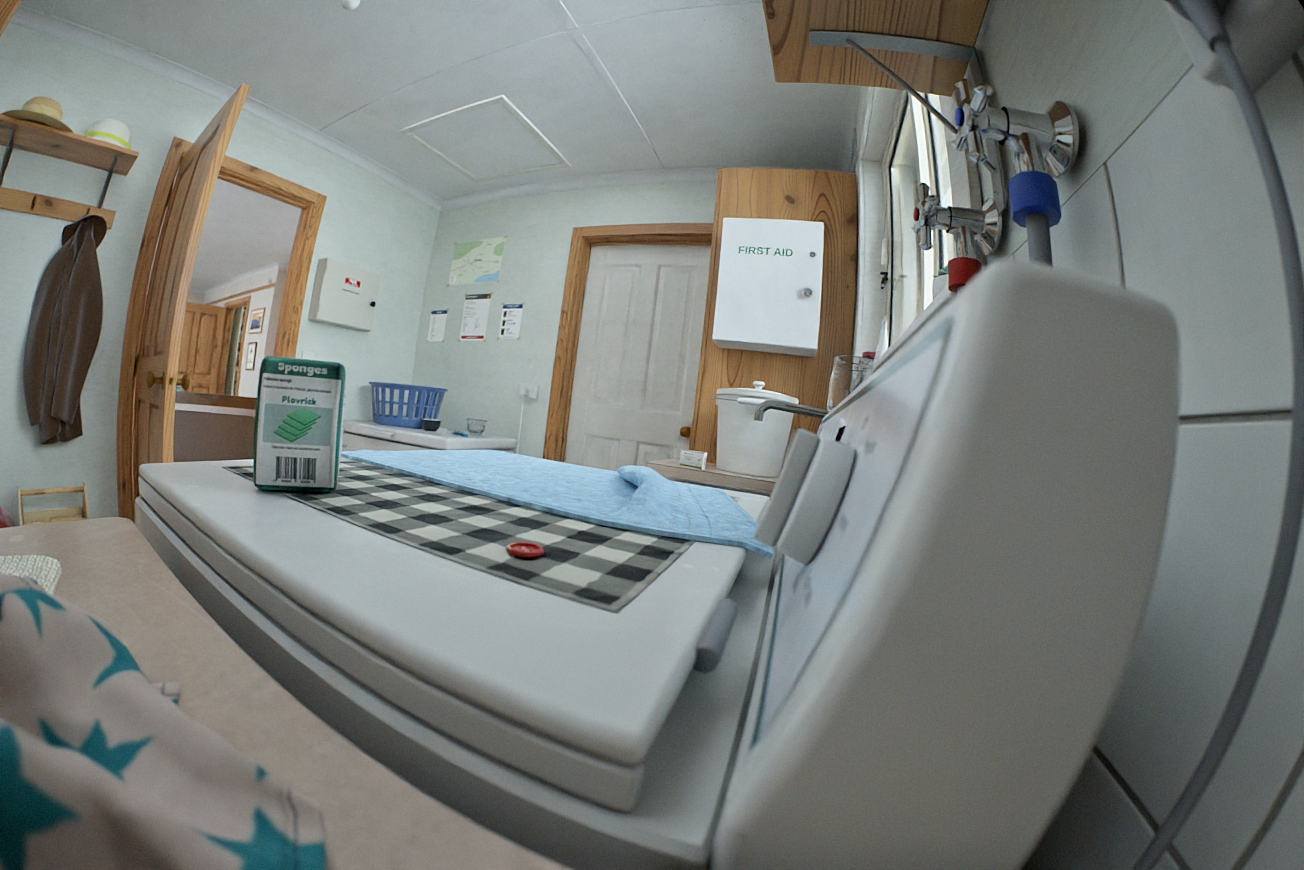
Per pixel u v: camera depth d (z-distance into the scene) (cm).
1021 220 19.5
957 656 7.5
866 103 99.1
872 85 37.2
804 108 146.6
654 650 16.0
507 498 38.9
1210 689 6.0
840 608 10.2
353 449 224.3
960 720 7.4
